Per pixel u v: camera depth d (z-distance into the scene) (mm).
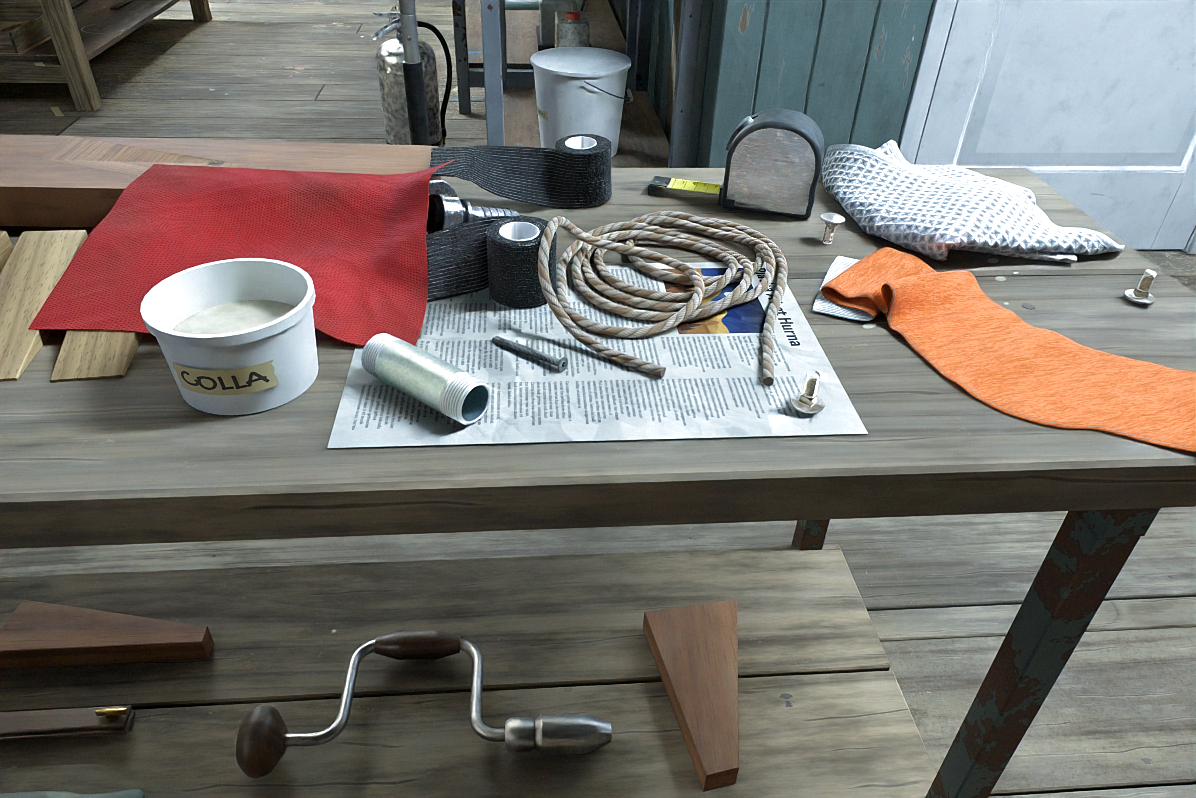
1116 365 533
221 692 881
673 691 868
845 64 2049
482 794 801
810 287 610
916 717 1188
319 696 883
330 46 4008
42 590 982
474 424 466
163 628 908
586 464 443
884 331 563
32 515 418
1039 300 604
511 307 570
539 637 950
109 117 3103
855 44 2023
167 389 485
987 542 1473
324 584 1002
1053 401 499
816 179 681
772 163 682
